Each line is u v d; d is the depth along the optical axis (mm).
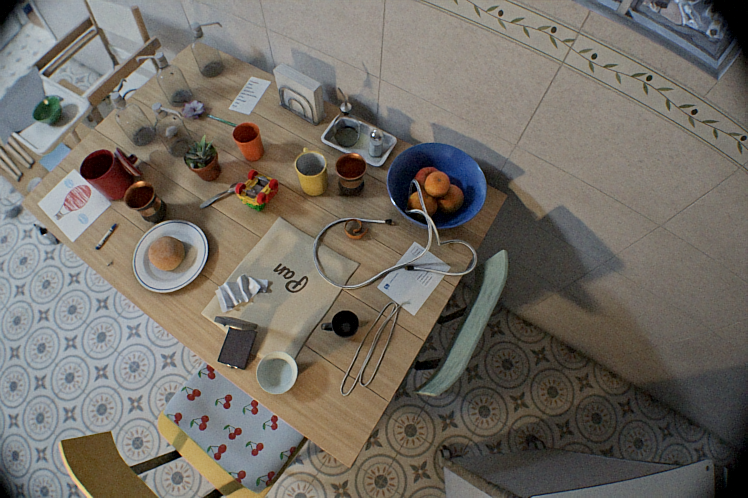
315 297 905
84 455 737
